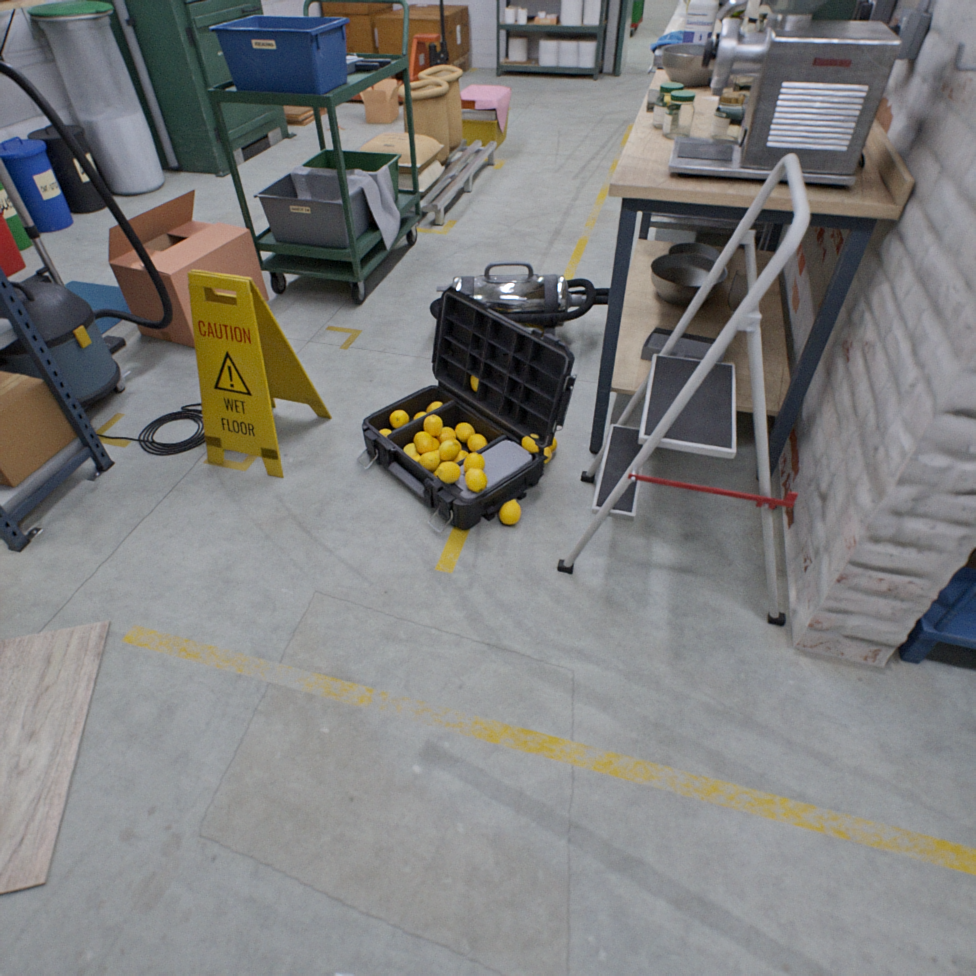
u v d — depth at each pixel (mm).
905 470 1110
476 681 1457
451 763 1321
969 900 1130
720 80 1363
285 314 2743
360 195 2651
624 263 1586
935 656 1486
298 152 4457
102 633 1558
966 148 1088
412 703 1420
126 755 1344
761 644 1517
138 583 1680
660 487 1918
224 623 1584
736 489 1907
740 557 1714
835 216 1386
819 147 1336
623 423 1755
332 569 1705
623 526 1803
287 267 2740
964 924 1104
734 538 1764
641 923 1112
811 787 1275
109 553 1759
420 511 1859
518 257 3131
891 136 1494
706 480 1937
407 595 1638
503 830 1226
